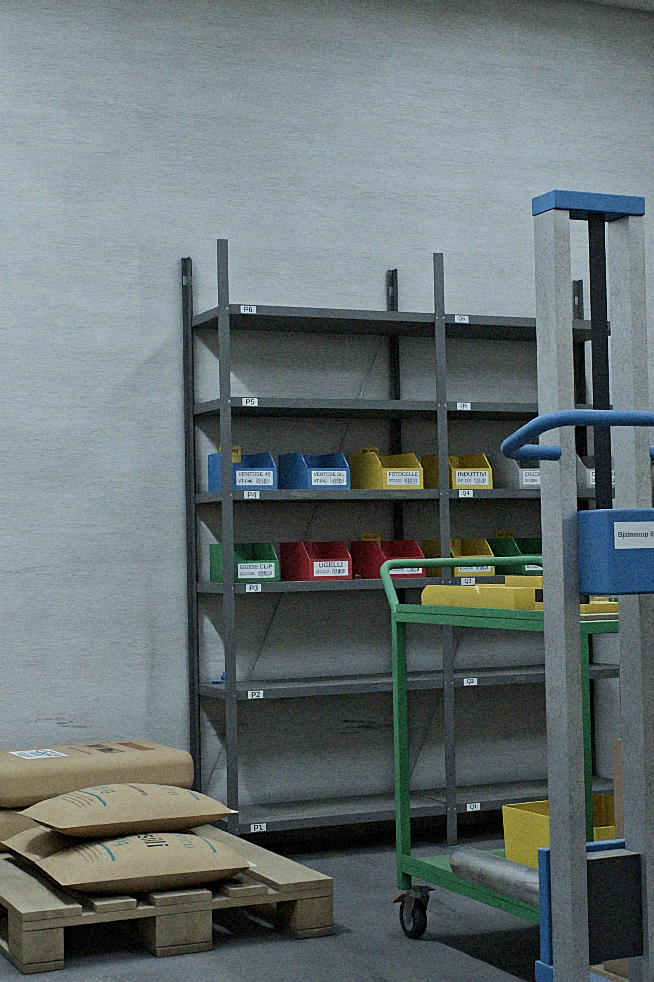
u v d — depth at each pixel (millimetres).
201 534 5303
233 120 5410
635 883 2524
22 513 5064
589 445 5930
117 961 3861
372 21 5638
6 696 5020
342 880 4752
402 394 5625
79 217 5179
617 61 6051
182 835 4109
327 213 5537
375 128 5626
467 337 5685
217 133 5384
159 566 5240
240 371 5383
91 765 4609
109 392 5195
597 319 2533
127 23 5272
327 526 5488
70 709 5101
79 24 5205
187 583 5261
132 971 3766
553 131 5923
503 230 5819
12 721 5024
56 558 5102
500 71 5842
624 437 2569
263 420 5409
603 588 2422
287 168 5483
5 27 5106
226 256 5001
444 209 5724
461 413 5423
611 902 2504
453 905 4390
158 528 5244
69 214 5166
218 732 5298
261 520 5391
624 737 2573
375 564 5269
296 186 5494
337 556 5259
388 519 5583
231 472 4978
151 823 4114
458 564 4230
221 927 4189
